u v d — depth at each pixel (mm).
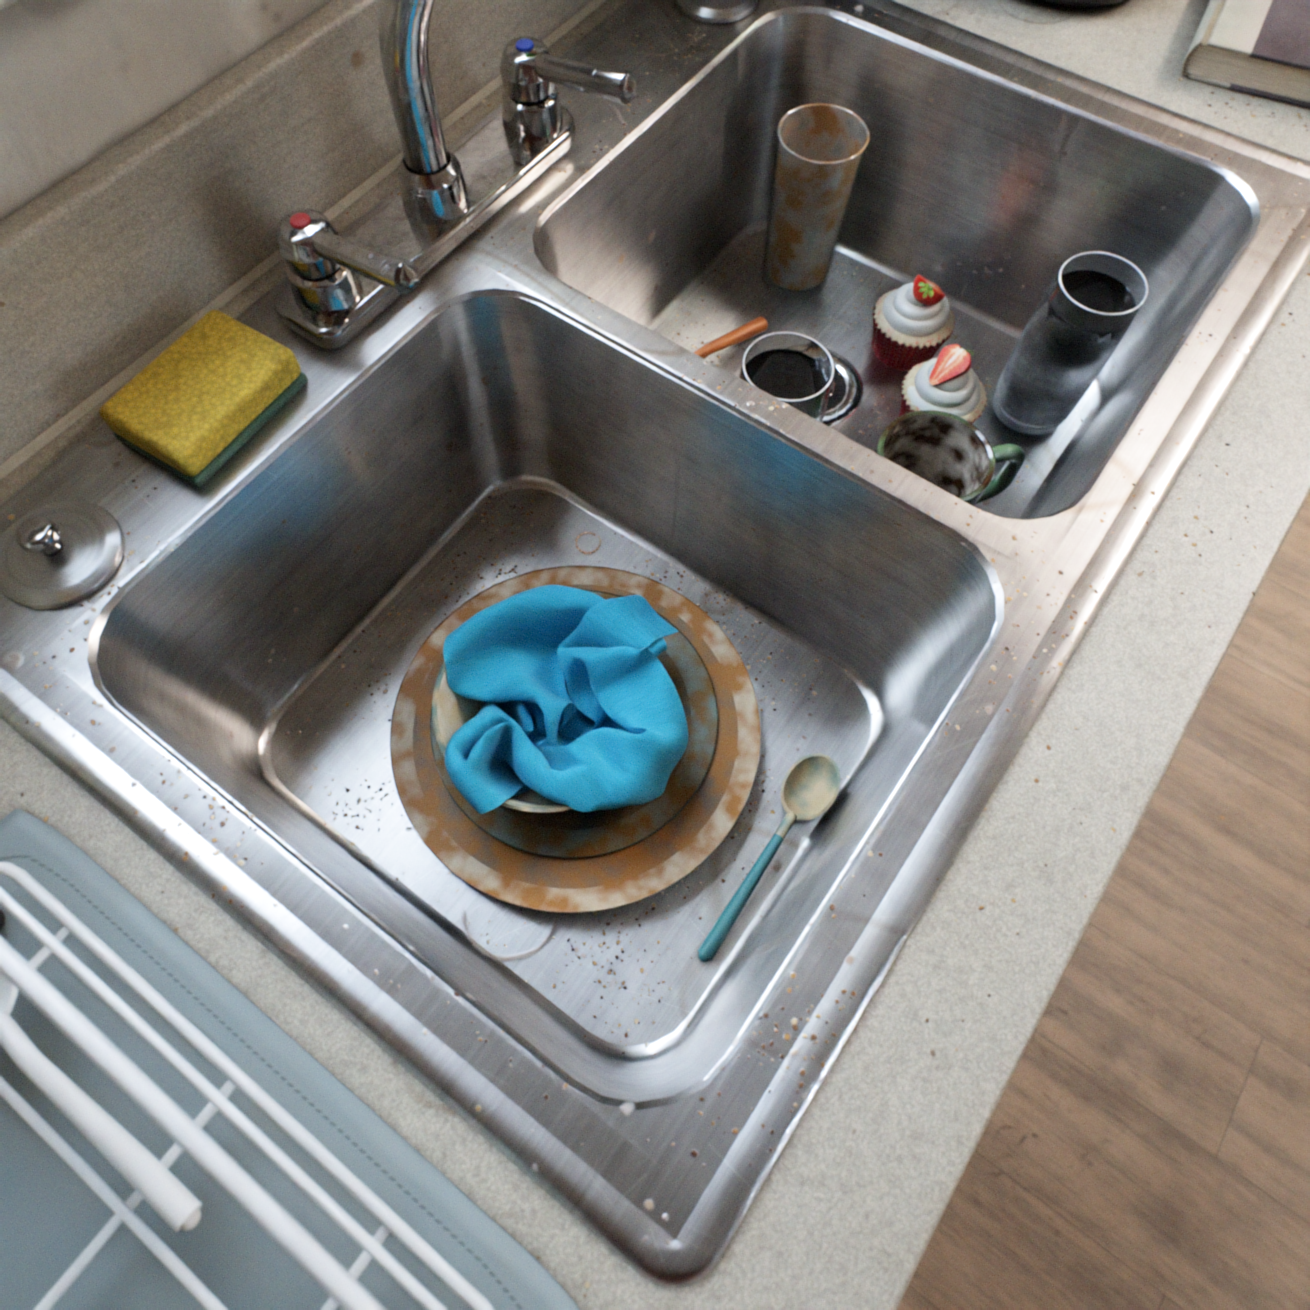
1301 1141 1182
